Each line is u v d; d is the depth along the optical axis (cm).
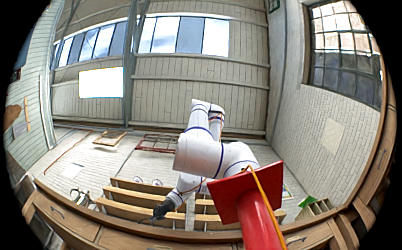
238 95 337.9
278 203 48.3
